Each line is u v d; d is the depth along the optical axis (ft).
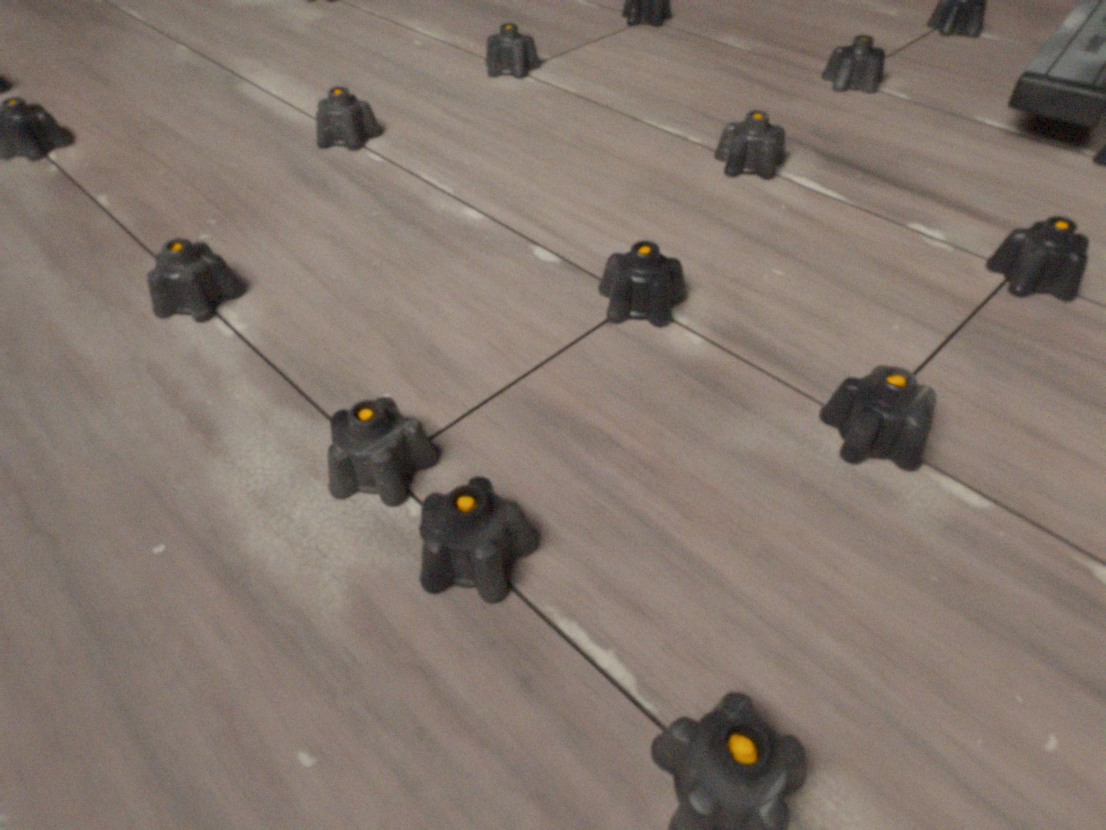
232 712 0.991
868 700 0.986
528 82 2.413
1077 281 1.536
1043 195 1.865
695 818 0.816
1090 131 2.100
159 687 1.017
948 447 1.291
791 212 1.832
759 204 1.861
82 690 1.017
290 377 1.449
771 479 1.249
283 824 0.895
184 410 1.391
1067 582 1.103
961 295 1.588
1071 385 1.392
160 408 1.396
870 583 1.108
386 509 1.221
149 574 1.143
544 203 1.885
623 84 2.387
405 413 1.375
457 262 1.711
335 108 2.068
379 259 1.725
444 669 1.028
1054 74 1.922
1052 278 1.559
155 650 1.056
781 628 1.060
